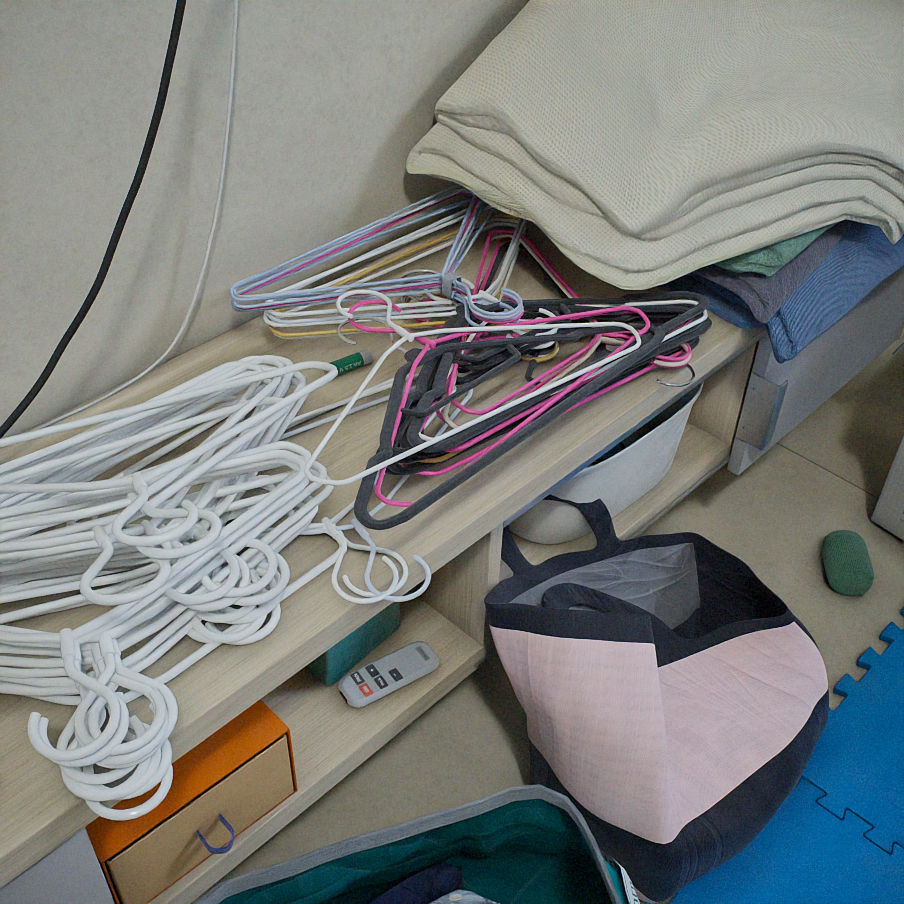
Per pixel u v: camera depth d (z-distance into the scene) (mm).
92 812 729
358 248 1207
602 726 1018
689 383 1061
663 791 1023
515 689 1079
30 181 879
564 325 1022
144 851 863
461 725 1300
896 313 1564
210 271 1066
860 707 1324
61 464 857
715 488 1629
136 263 996
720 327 1152
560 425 1021
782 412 1400
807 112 1120
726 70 1152
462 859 1039
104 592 833
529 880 1056
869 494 1630
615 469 1190
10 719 759
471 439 905
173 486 803
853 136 1130
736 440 1366
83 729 695
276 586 804
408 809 1214
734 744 1149
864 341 1515
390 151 1169
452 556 926
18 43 816
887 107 1173
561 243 1089
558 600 1158
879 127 1155
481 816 930
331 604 848
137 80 905
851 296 1230
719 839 1075
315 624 832
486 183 1122
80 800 714
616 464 1184
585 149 1101
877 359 1893
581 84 1119
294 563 879
